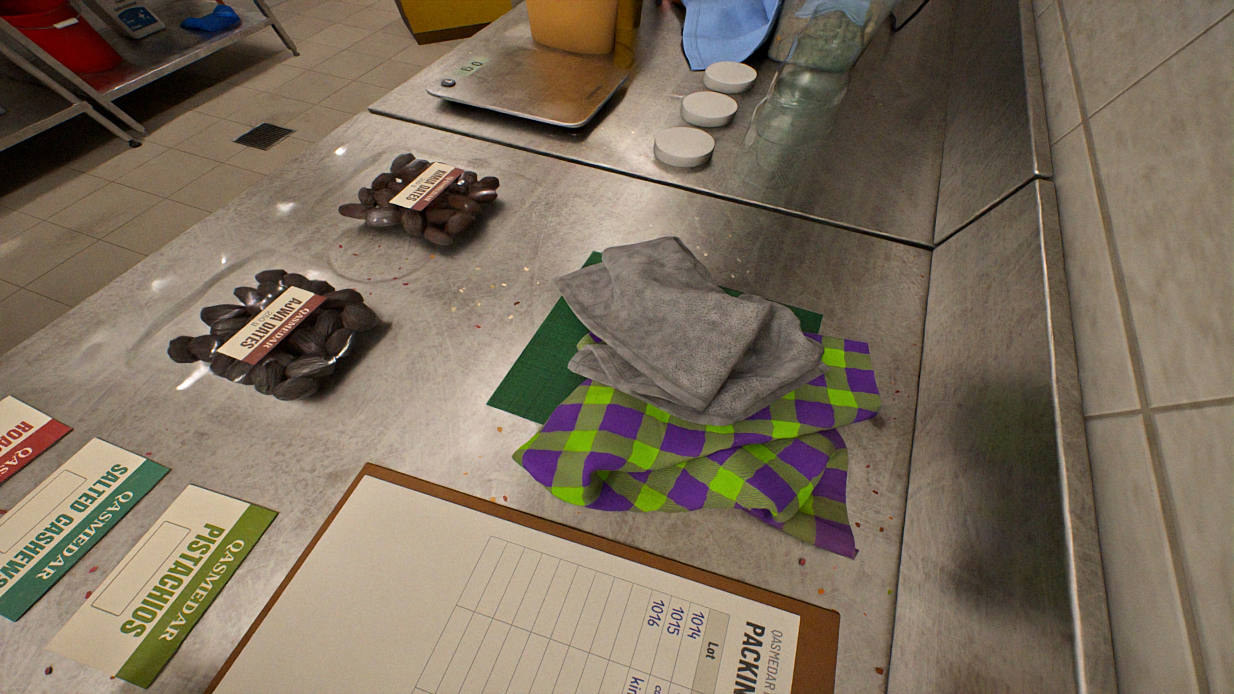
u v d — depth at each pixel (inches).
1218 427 5.95
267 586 9.09
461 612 8.79
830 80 20.98
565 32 20.96
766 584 9.31
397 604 8.84
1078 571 6.29
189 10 78.68
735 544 9.73
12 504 9.85
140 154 67.52
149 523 9.70
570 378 11.82
